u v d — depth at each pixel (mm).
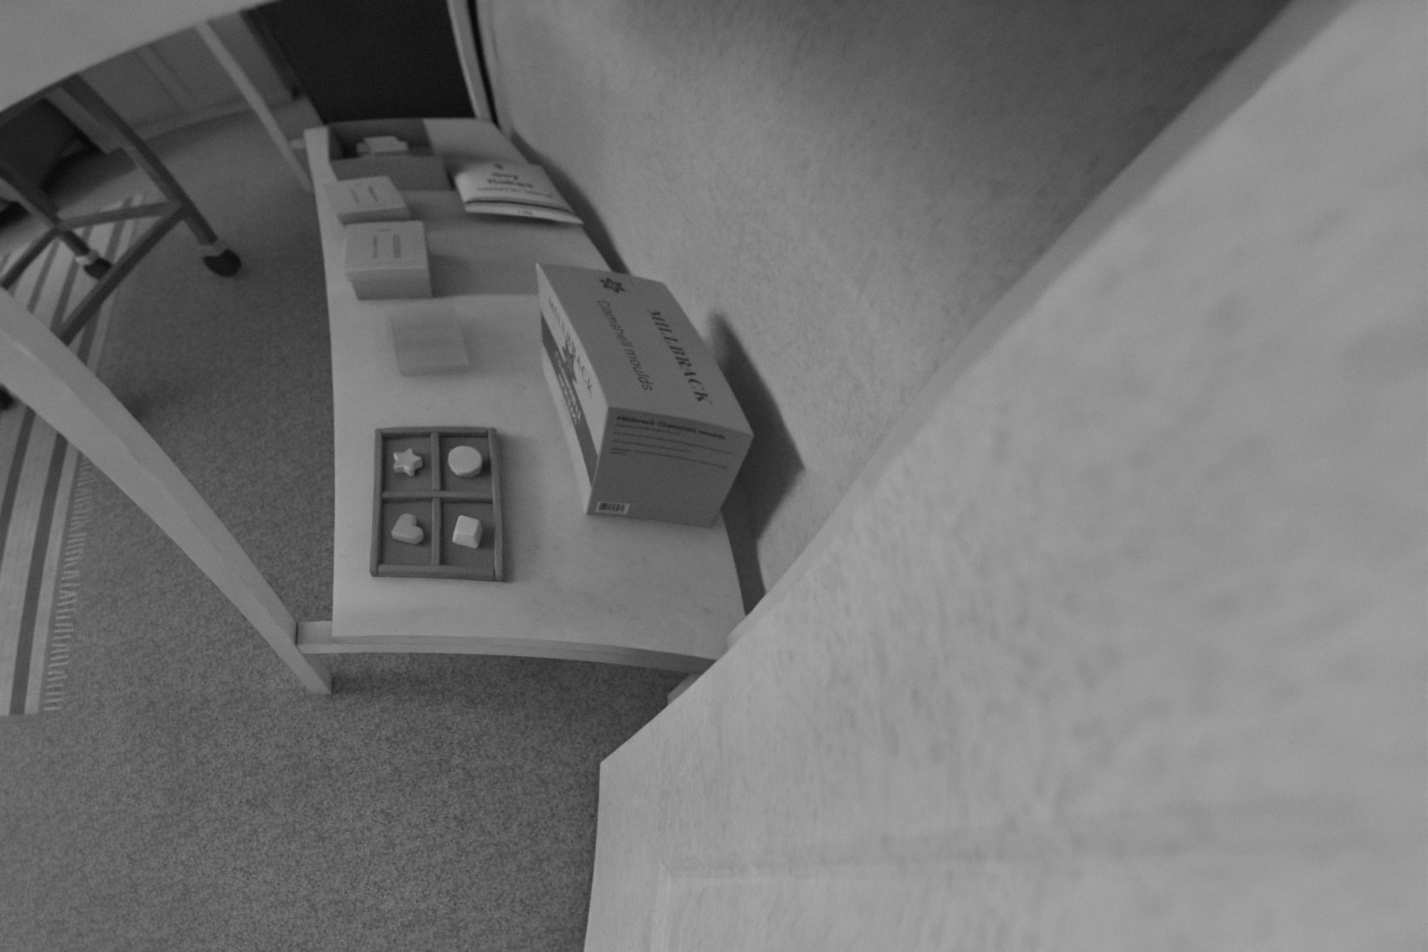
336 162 337
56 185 956
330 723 657
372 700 632
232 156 658
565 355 264
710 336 182
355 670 640
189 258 732
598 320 206
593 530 354
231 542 364
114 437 236
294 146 451
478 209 302
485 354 374
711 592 304
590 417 265
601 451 271
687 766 270
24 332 168
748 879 193
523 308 339
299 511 665
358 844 644
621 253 238
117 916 805
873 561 58
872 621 69
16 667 898
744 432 167
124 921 799
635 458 261
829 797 116
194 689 744
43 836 870
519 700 549
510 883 560
